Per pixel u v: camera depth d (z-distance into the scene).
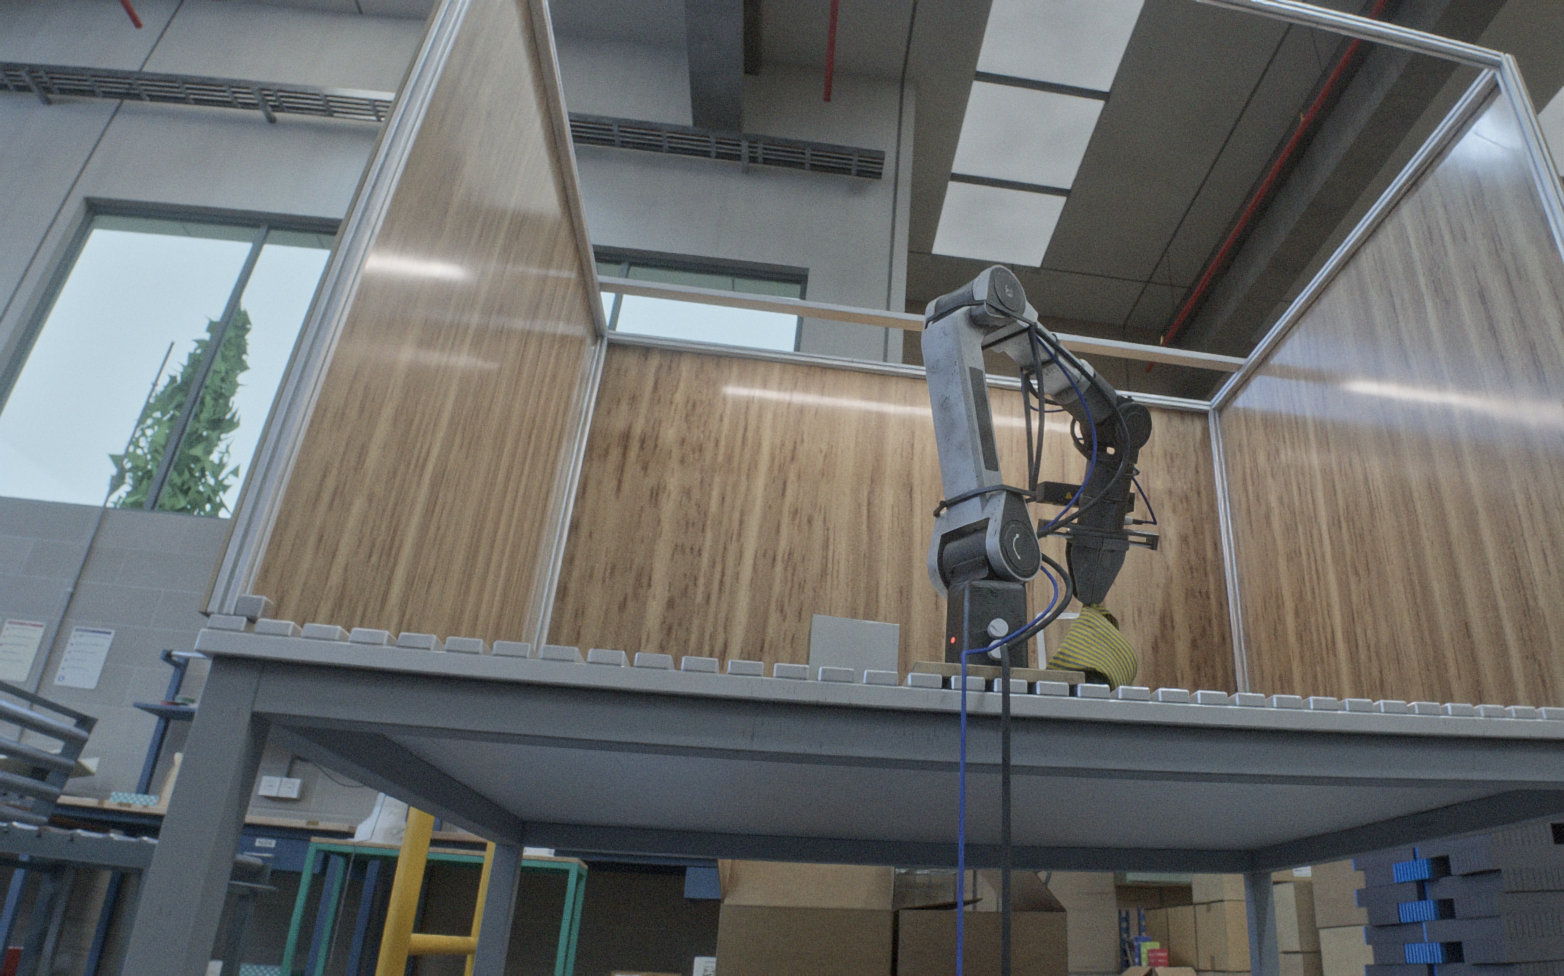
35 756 2.567
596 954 4.218
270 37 6.157
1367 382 1.659
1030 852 1.703
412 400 1.062
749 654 1.808
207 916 0.630
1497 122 1.374
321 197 5.679
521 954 4.162
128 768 4.167
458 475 1.244
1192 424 2.239
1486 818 1.193
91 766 4.030
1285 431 1.929
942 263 8.803
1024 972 1.926
